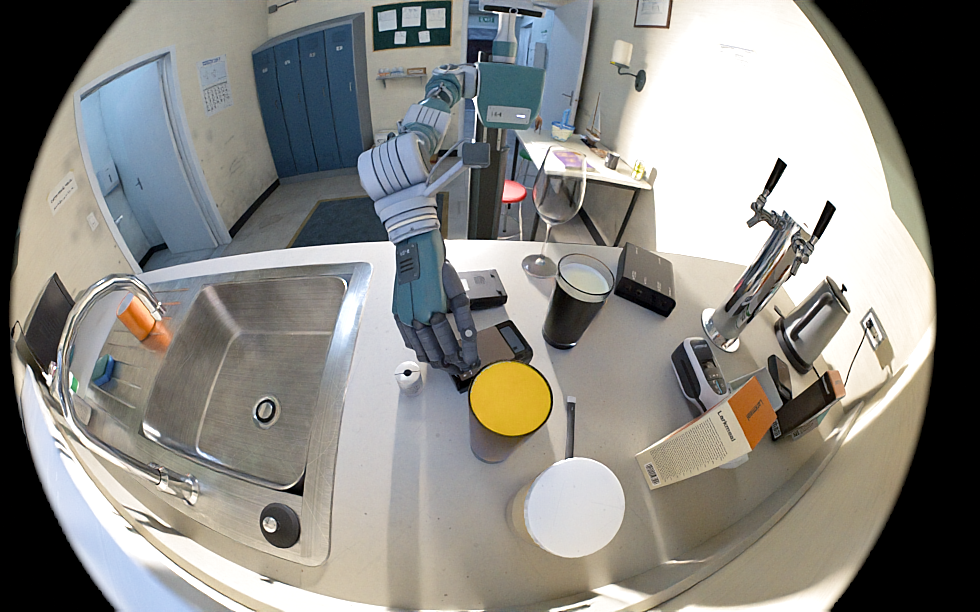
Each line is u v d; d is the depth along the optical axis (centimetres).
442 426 33.6
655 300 46.7
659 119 114.8
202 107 121.4
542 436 33.2
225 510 21.7
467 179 279.8
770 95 40.3
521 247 57.0
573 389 37.5
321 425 31.9
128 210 145.7
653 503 26.5
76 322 7.2
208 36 78.8
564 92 209.5
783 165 19.0
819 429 27.2
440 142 51.2
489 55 68.2
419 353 31.4
